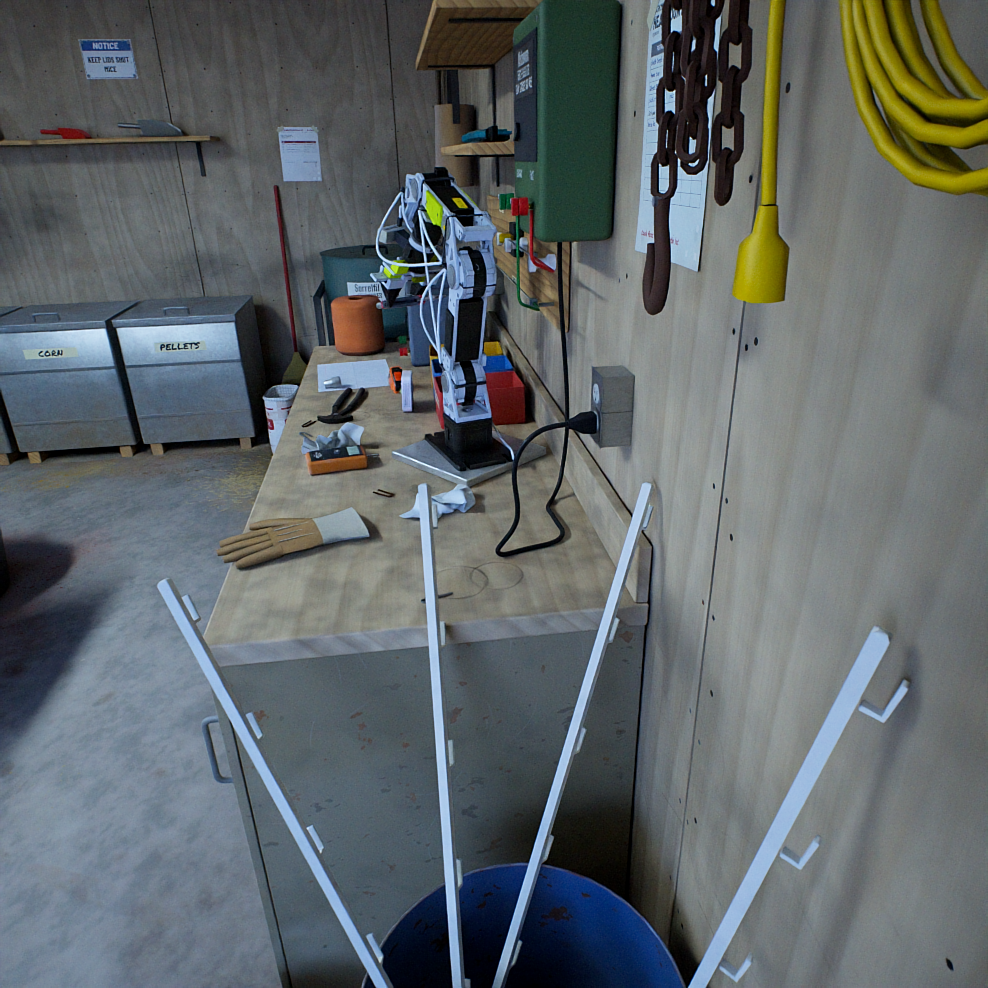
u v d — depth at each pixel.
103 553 3.094
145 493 3.644
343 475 1.487
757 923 0.770
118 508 3.493
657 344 0.936
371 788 1.122
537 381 1.741
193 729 2.123
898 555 0.497
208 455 4.091
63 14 3.799
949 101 0.312
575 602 1.048
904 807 0.511
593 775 1.171
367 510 1.337
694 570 0.870
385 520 1.299
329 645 0.998
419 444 1.587
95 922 1.591
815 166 0.558
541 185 1.041
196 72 3.978
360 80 4.093
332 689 1.036
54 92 3.933
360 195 4.337
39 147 4.029
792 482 0.628
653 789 1.104
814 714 0.622
